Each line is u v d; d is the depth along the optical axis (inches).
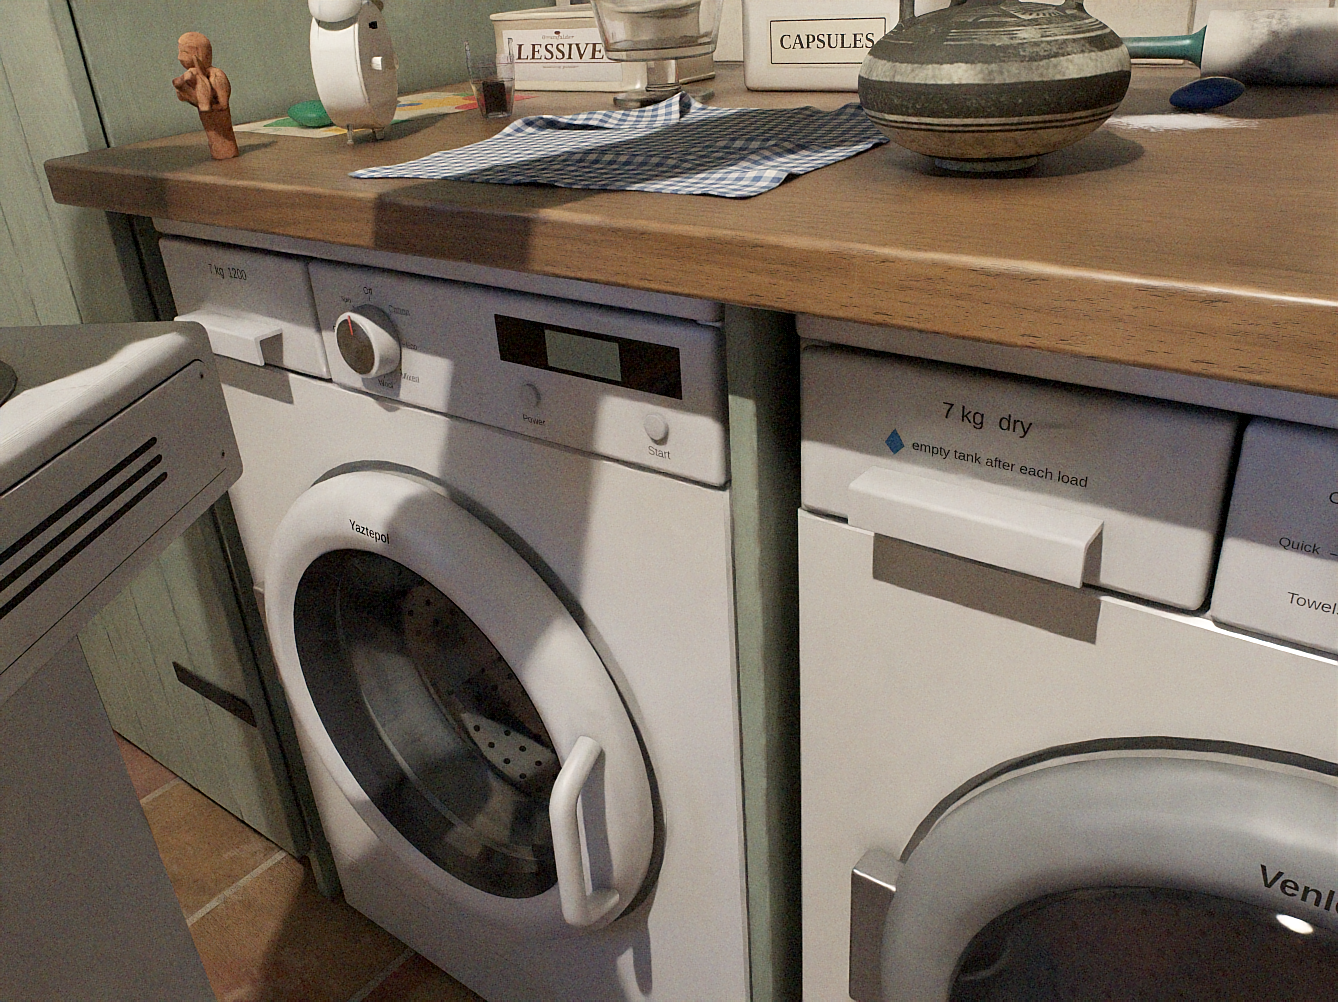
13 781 15.79
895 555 23.17
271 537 40.63
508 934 41.98
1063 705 22.09
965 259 16.88
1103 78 20.41
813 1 34.44
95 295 39.71
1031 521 19.89
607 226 21.01
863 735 25.91
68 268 40.20
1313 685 18.73
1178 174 21.11
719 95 36.68
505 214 22.58
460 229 23.60
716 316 23.55
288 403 35.95
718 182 23.04
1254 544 18.23
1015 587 21.66
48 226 39.80
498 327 27.73
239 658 45.30
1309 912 18.55
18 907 16.15
